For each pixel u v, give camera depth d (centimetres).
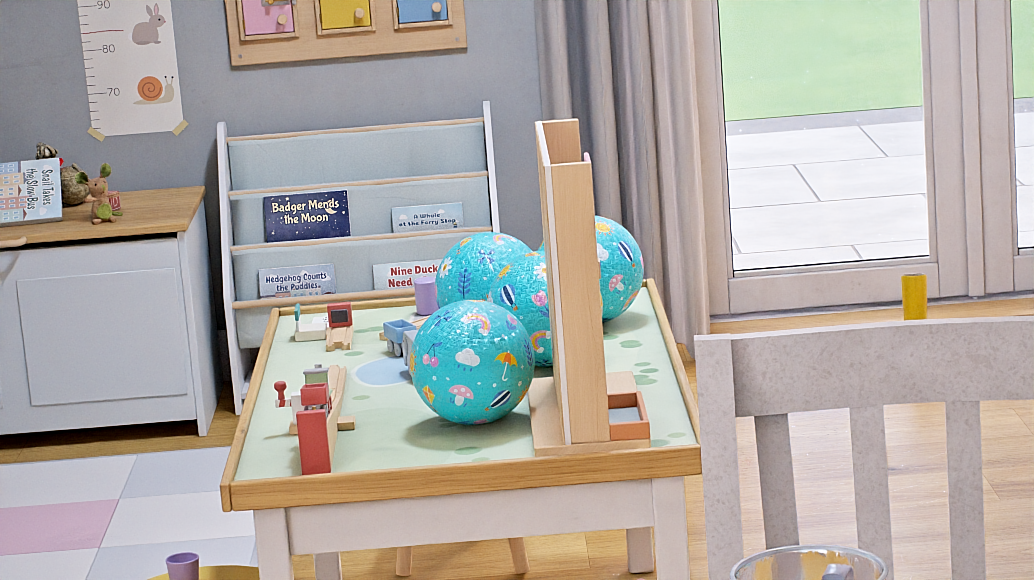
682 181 566.6
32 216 546.1
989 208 608.4
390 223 571.6
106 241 577.5
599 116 562.7
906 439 508.0
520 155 583.6
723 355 235.0
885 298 612.9
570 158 371.3
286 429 368.6
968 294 612.4
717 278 610.8
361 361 403.4
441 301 403.3
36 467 532.7
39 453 545.5
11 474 529.1
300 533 348.0
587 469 341.6
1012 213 609.8
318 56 575.5
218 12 574.4
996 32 598.6
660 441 348.6
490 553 459.8
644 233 569.9
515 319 360.6
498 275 388.8
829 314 609.4
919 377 236.5
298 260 565.1
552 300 345.0
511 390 356.7
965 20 596.4
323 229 568.8
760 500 477.5
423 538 348.6
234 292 566.9
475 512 347.9
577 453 342.1
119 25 574.5
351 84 578.9
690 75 562.2
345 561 461.5
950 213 608.4
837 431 516.9
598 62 559.4
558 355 341.9
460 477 341.5
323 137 575.2
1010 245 610.6
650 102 563.2
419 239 564.9
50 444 551.7
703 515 471.5
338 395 381.2
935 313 602.6
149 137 580.6
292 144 575.5
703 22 596.5
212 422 559.0
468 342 354.1
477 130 575.7
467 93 580.0
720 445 236.1
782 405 236.9
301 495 341.5
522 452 348.5
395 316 431.1
